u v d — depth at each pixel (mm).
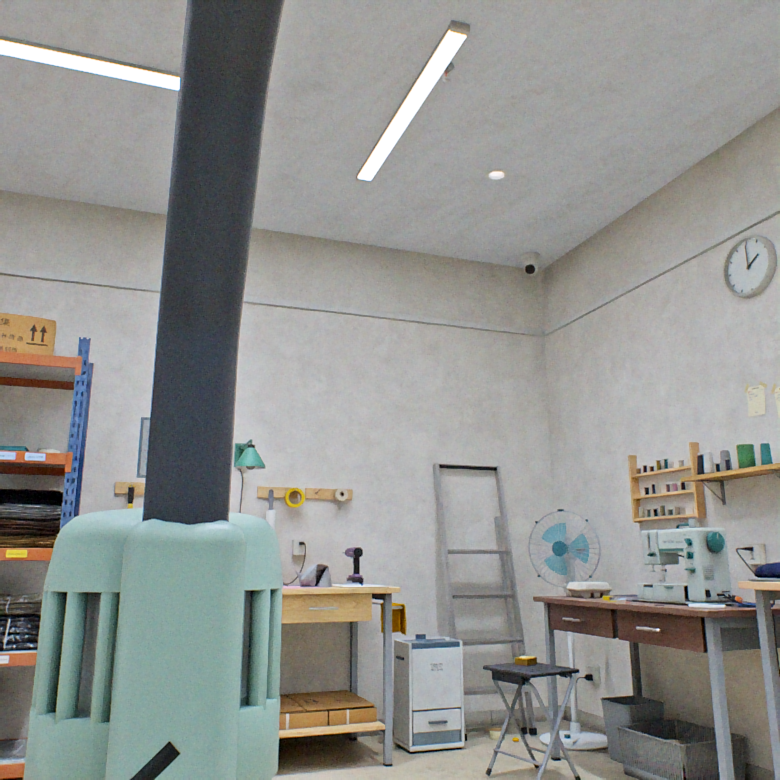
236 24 228
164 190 3987
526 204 4150
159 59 2949
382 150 3547
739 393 3347
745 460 3155
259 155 260
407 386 4550
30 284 3924
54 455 3304
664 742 3063
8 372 3651
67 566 287
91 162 3707
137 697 229
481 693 3948
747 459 3153
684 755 2976
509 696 4335
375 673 4097
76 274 4017
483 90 3147
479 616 4381
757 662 3140
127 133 3457
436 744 3668
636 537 3936
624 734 3277
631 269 4155
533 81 3089
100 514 295
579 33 2809
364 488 4311
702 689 3417
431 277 4780
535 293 5035
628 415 4079
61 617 290
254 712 289
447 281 4815
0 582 3574
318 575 3610
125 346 4022
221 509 258
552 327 4854
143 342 4060
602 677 4114
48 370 3615
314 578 3523
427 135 3478
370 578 4205
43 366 3541
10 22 2746
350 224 4392
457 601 4354
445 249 4745
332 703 3547
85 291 4013
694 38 2837
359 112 3299
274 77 3060
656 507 3808
